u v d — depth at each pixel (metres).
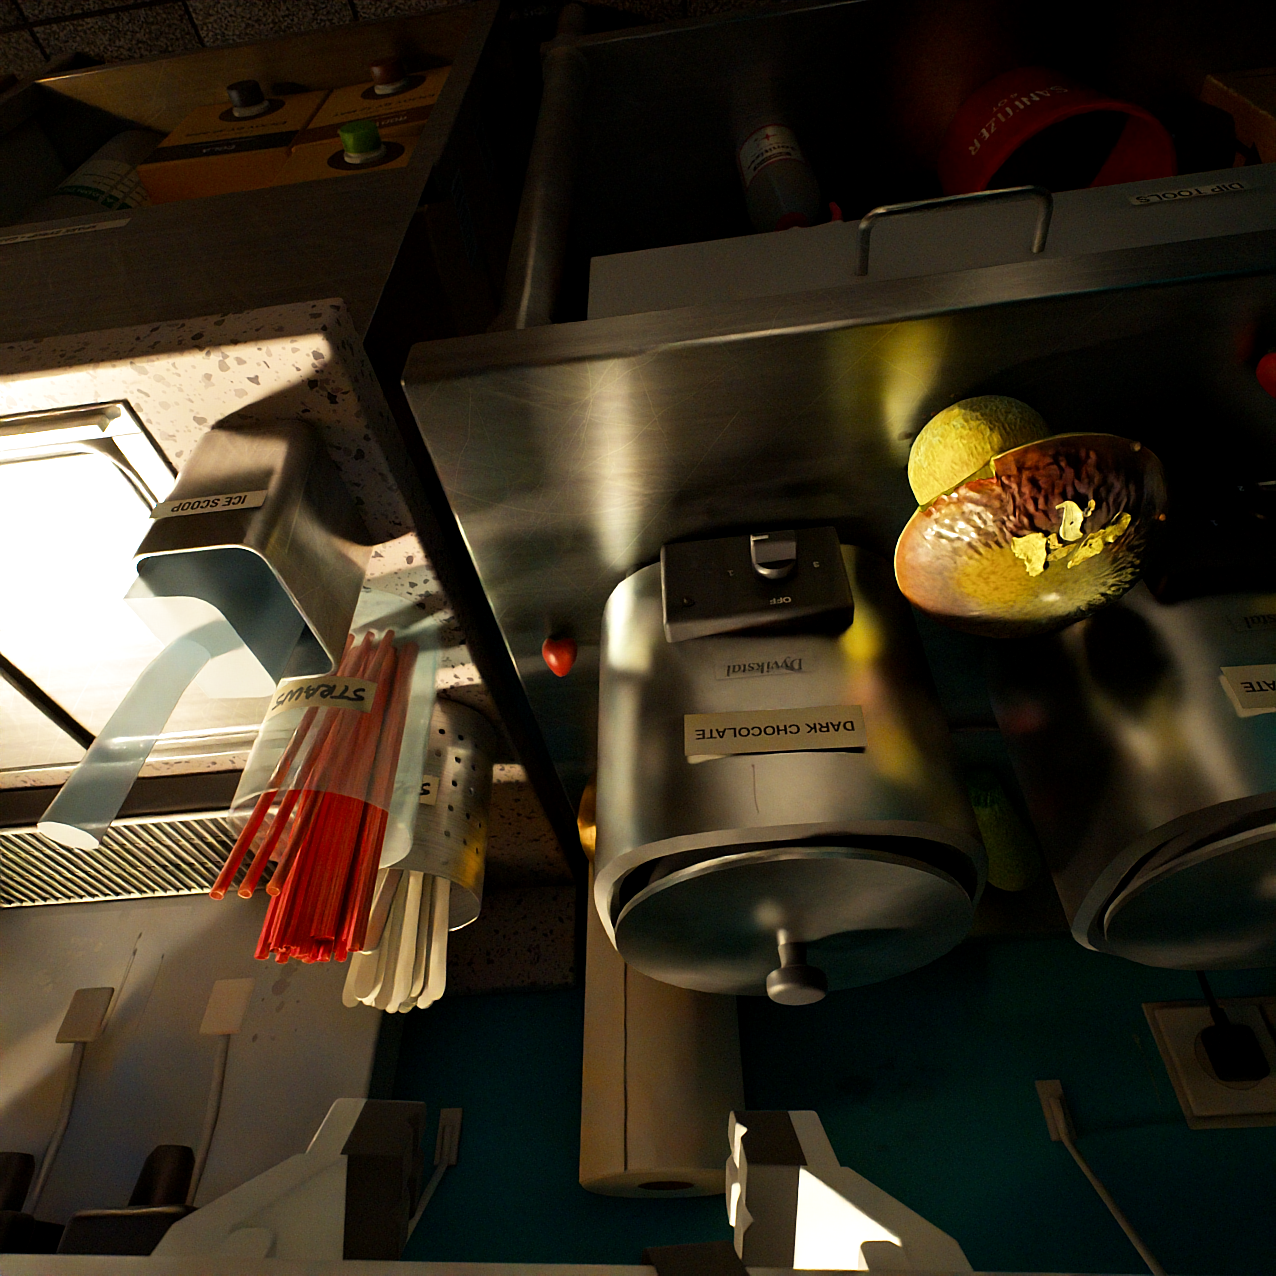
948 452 0.413
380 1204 0.126
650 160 0.964
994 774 0.703
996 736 0.675
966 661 0.602
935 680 0.618
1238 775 0.363
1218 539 0.428
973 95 0.912
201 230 0.594
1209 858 0.372
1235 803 0.359
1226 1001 0.741
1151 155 0.827
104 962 0.755
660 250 0.560
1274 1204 0.649
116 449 0.453
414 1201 0.138
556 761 0.694
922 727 0.409
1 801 0.706
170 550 0.376
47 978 0.752
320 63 0.990
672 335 0.419
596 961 0.690
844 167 0.973
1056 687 0.454
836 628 0.442
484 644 0.622
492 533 0.503
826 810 0.372
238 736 0.655
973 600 0.393
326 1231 0.123
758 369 0.423
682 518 0.497
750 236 0.556
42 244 0.618
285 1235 0.116
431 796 0.568
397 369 0.851
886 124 0.940
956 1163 0.693
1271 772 0.358
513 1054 0.795
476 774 0.607
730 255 0.542
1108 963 0.778
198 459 0.422
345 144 0.822
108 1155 0.648
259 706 0.629
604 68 0.895
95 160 0.964
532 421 0.444
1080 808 0.430
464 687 0.617
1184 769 0.376
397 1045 0.717
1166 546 0.430
